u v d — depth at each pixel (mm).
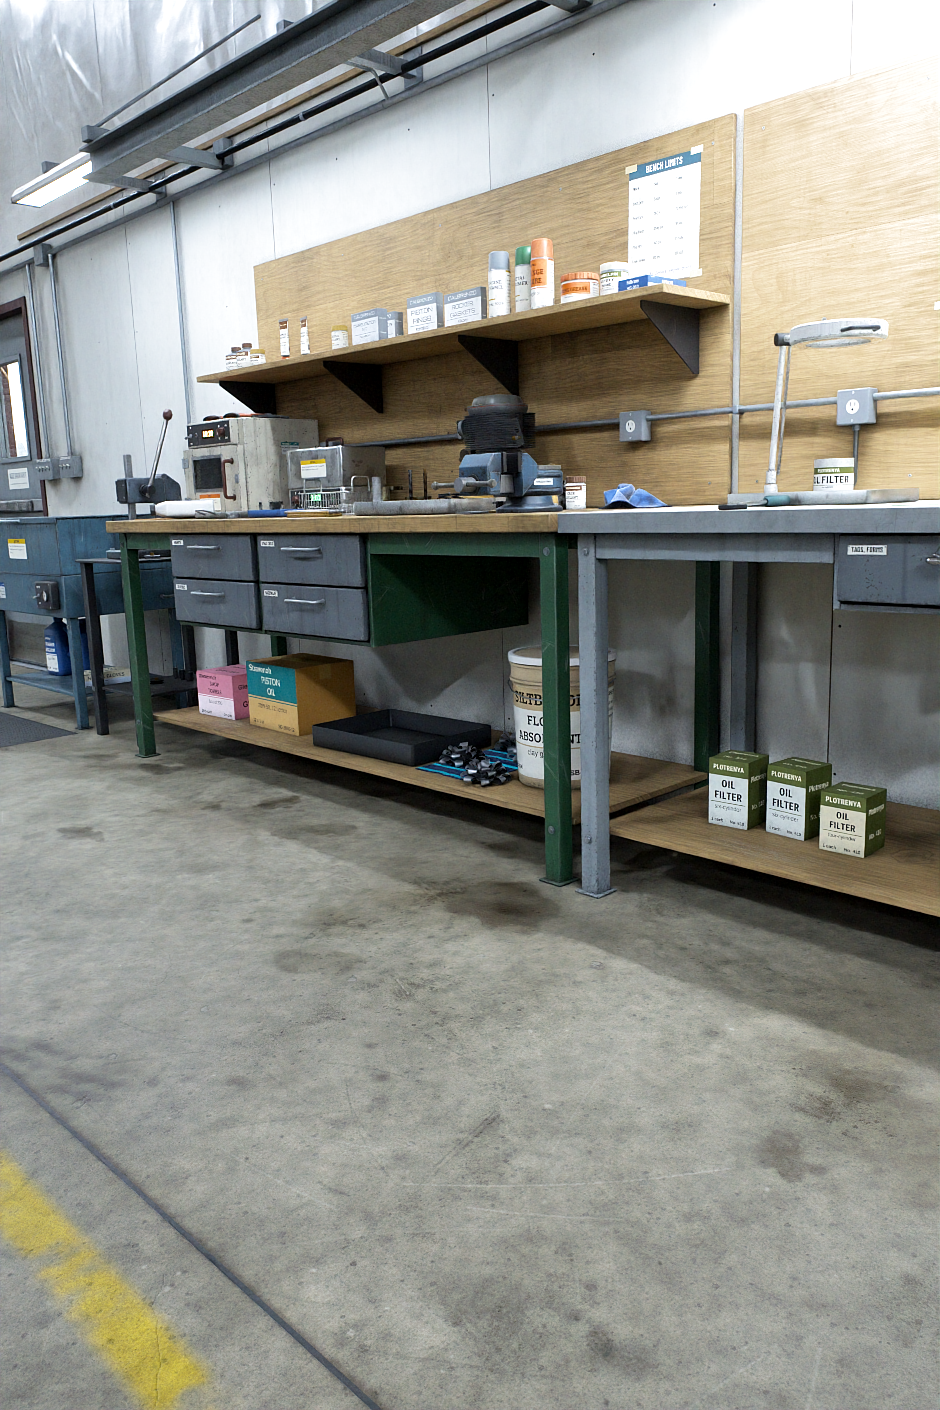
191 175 4655
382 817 3336
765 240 2785
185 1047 1952
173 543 3789
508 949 2330
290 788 3713
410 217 3704
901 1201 1469
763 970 2188
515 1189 1521
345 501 3773
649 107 2991
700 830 2587
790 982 2131
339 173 3964
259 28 4608
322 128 3941
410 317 3536
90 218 5213
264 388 4388
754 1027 1957
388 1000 2110
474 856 2944
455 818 3300
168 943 2422
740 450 2932
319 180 4051
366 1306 1309
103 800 3637
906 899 2114
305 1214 1482
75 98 5800
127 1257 1408
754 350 2856
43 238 5589
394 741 3641
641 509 2600
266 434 4033
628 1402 1158
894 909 2481
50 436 6061
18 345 6317
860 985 2108
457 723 3637
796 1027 1952
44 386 6017
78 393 5734
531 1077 1813
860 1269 1344
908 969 2171
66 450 5943
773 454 2763
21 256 5970
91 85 5669
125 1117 1733
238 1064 1886
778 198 2742
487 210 3449
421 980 2193
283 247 4272
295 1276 1364
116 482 4479
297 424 4122
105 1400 1183
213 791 3706
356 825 3262
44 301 5853
